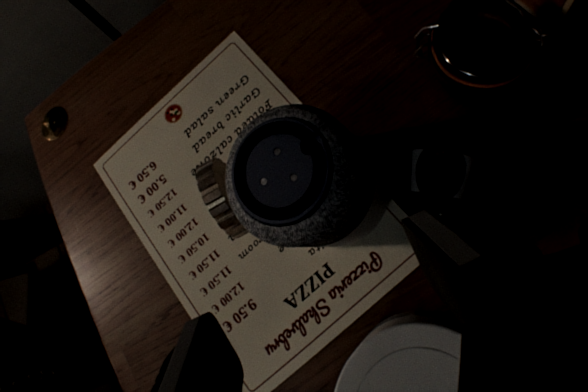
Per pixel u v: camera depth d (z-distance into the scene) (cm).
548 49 35.8
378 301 35.6
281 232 26.8
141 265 42.3
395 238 36.1
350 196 26.3
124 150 45.5
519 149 34.9
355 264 36.6
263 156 27.4
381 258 36.1
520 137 35.1
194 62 45.6
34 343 72.3
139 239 42.9
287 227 26.5
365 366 23.3
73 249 44.9
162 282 41.3
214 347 11.1
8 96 96.2
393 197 37.0
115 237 43.7
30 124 50.6
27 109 103.4
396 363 22.9
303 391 35.7
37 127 50.1
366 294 35.8
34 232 91.9
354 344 35.4
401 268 35.5
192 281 40.3
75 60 99.9
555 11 33.1
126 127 46.2
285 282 37.9
